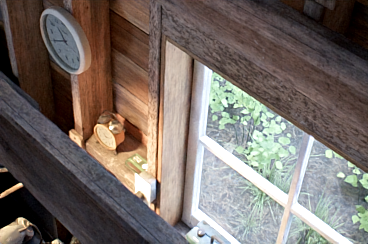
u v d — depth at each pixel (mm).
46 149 856
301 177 1640
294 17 1166
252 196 3589
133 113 2159
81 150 860
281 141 3635
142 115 2120
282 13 1172
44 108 2560
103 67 2080
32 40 2316
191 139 1908
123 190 812
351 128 1236
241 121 3884
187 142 1936
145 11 1827
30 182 954
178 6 1377
